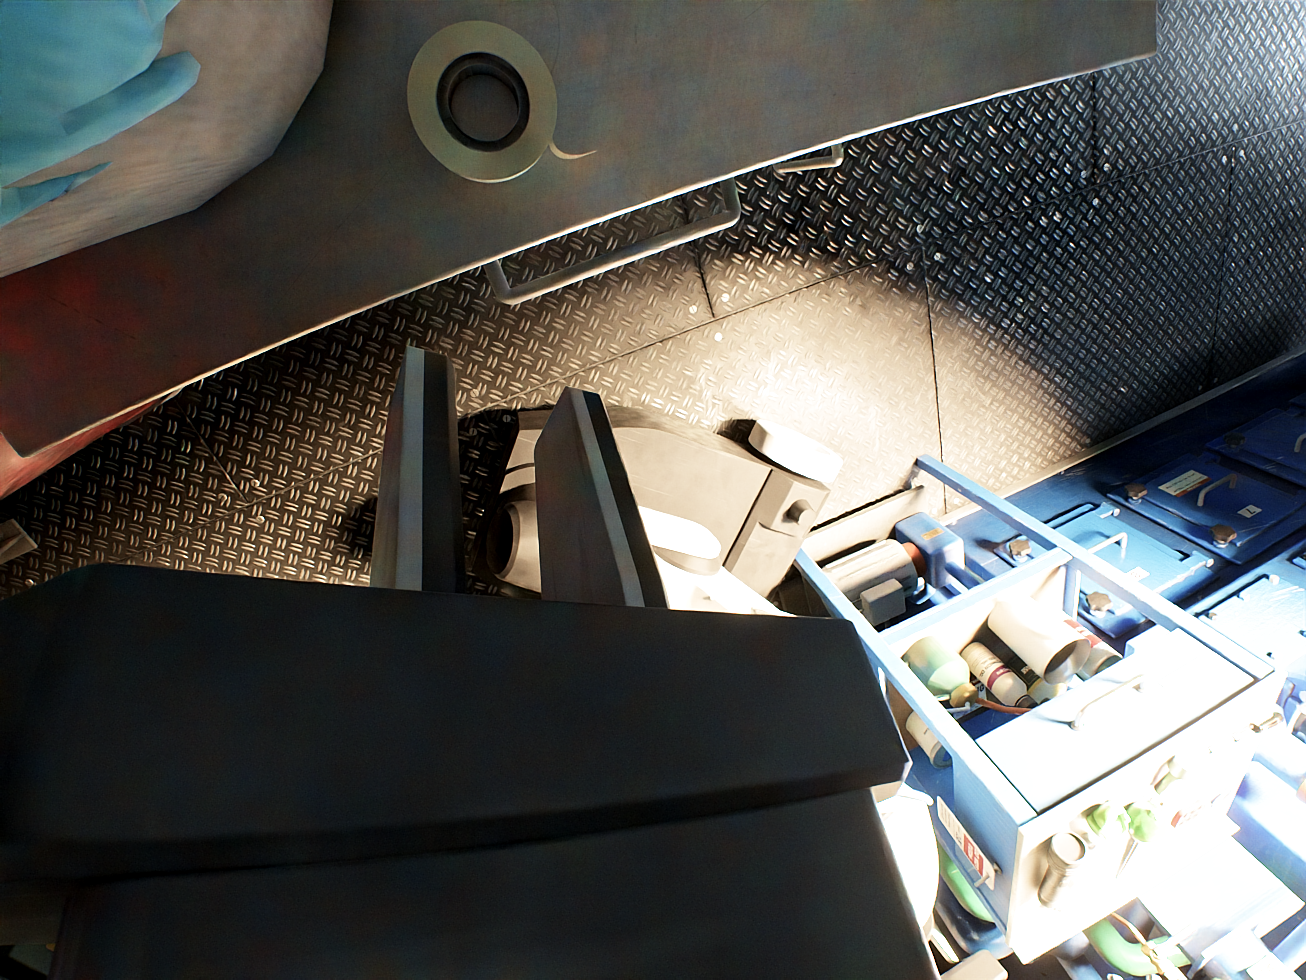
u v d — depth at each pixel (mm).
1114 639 1205
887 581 1343
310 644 50
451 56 203
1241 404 1711
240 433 1043
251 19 118
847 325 1272
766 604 1023
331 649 51
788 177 1106
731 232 1125
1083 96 1179
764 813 65
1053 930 875
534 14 218
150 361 233
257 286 233
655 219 1079
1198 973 811
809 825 67
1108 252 1367
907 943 63
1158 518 1426
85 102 74
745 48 242
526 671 59
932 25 256
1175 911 890
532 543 912
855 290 1242
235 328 237
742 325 1211
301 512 1136
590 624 66
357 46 207
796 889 61
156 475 1031
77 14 61
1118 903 873
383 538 89
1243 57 1231
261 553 1148
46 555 1030
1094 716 795
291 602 51
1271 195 1428
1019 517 1179
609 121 242
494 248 252
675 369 1214
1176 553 1318
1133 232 1362
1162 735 739
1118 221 1337
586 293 1104
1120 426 1633
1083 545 1420
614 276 1104
